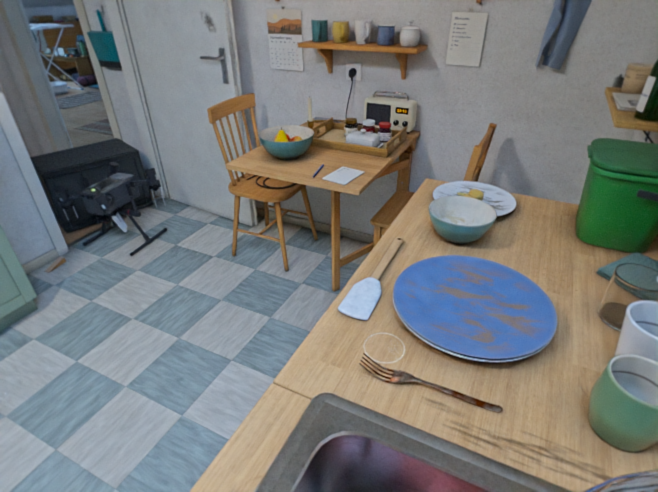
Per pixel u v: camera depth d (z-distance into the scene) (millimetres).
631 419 453
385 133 1917
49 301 2142
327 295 2165
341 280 2273
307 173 1651
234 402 1615
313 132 1772
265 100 2435
